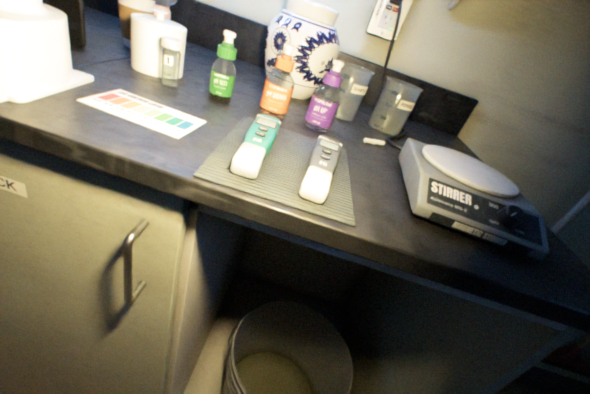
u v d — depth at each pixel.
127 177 0.300
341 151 0.467
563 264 0.378
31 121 0.294
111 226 0.366
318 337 0.882
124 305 0.446
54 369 0.589
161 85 0.482
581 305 0.312
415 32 0.755
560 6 0.689
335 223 0.303
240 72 0.710
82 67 0.446
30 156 0.329
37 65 0.323
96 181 0.334
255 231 1.124
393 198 0.391
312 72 0.610
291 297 1.220
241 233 0.961
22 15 0.308
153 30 0.467
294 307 0.872
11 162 0.337
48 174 0.339
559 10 0.693
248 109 0.510
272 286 1.237
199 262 0.465
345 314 1.202
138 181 0.301
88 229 0.375
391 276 0.904
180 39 0.497
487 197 0.369
